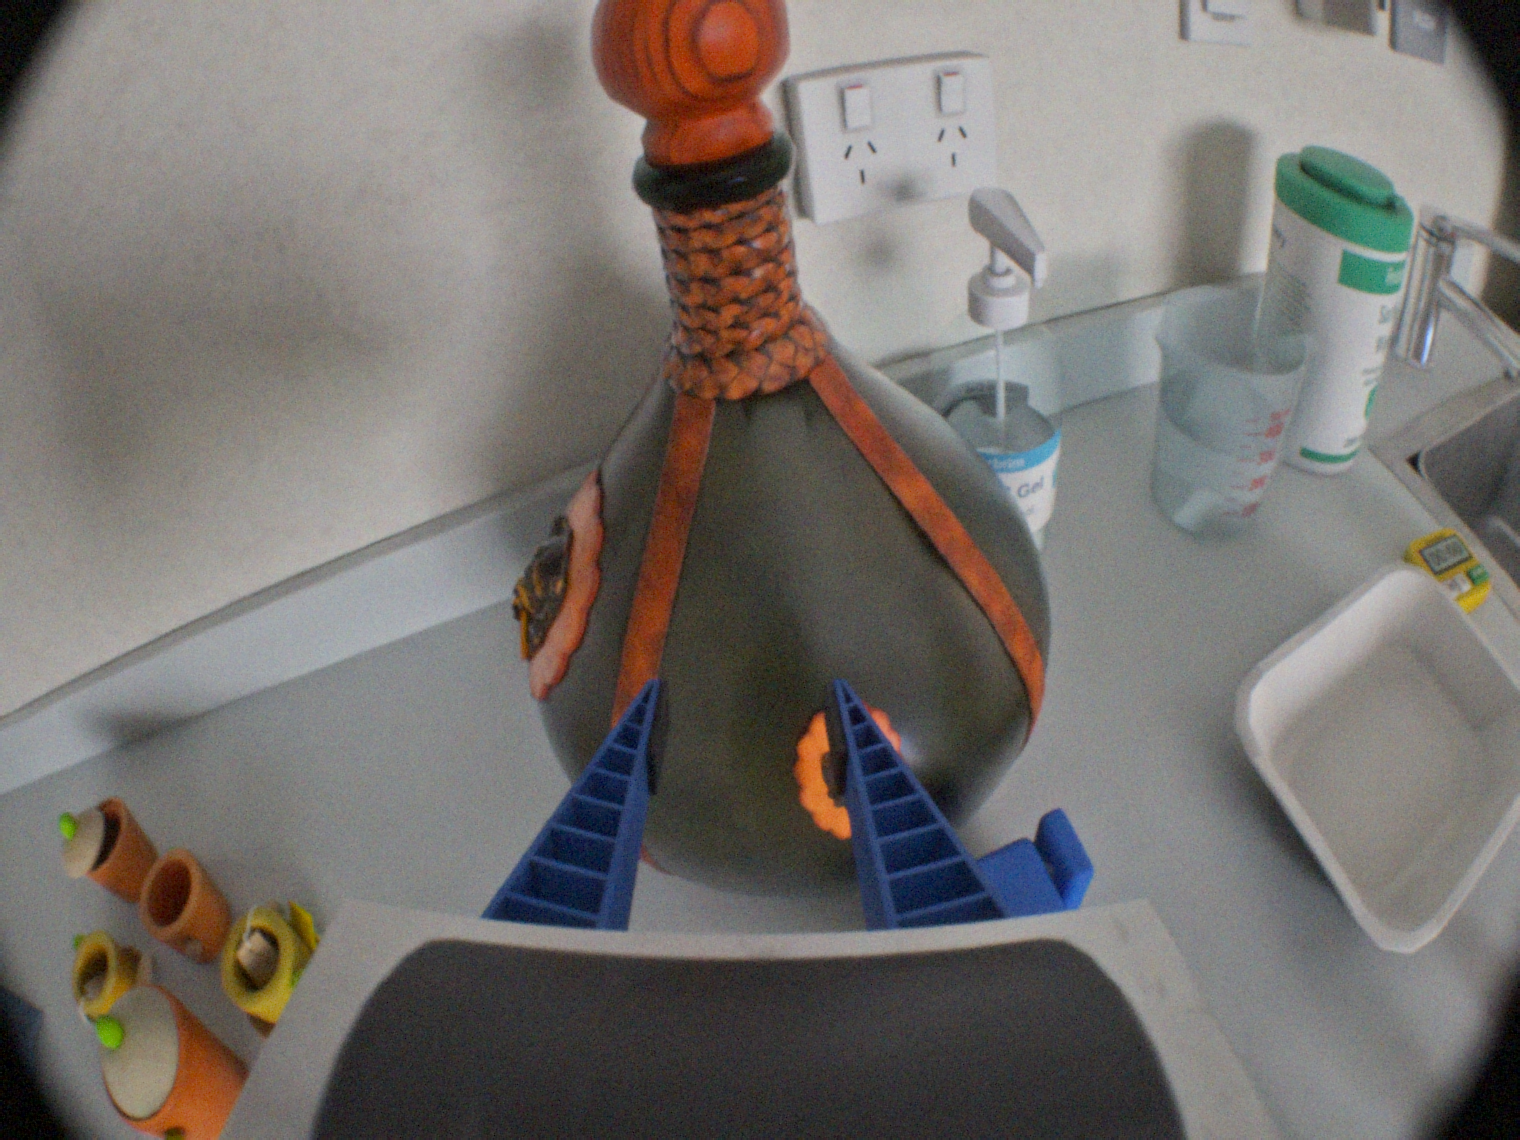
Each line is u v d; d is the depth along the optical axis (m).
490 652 0.461
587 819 0.142
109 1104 0.255
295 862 0.372
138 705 0.437
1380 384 0.502
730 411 0.248
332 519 0.437
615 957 0.051
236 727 0.449
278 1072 0.051
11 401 0.299
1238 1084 0.050
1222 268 0.515
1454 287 0.436
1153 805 0.325
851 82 0.353
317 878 0.364
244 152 0.296
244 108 0.283
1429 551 0.356
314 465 0.413
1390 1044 0.208
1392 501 0.415
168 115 0.265
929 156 0.388
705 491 0.253
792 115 0.374
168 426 0.361
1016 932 0.074
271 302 0.349
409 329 0.387
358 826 0.386
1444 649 0.306
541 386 0.433
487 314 0.398
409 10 0.288
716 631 0.252
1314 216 0.350
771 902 0.331
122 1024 0.216
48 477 0.338
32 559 0.360
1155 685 0.368
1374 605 0.328
